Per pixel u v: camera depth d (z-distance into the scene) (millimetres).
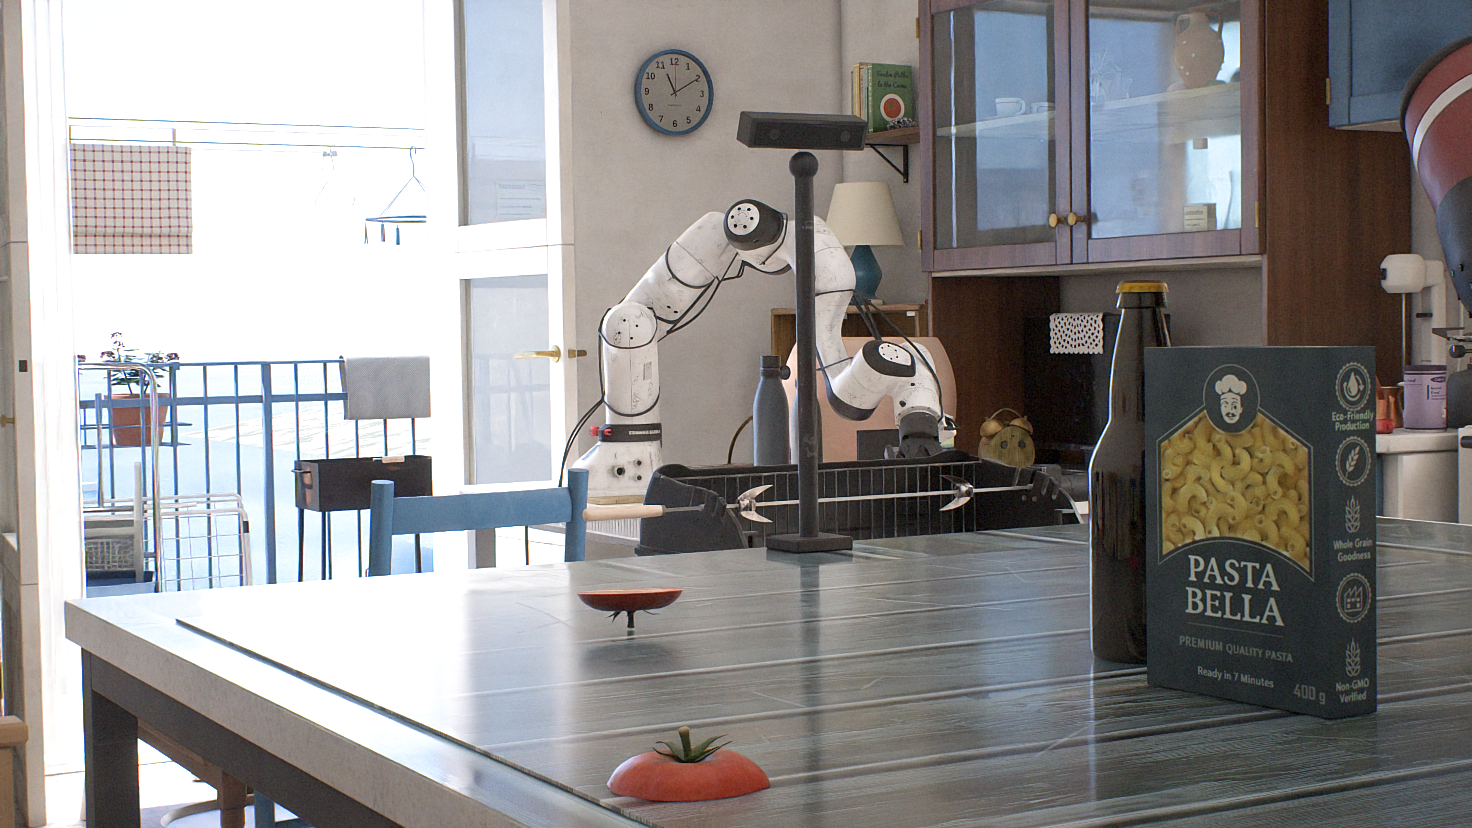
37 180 5360
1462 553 1858
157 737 3854
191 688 1363
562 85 5257
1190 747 1024
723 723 1106
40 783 4697
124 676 1565
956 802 915
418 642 1413
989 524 3073
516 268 5456
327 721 1145
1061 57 4774
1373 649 1104
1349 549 1092
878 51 6193
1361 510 1096
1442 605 1509
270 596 1695
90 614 1614
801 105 6306
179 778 5250
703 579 1739
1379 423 3785
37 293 5394
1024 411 5375
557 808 928
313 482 7076
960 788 942
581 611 1554
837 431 4677
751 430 6256
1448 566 1742
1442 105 1221
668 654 1343
